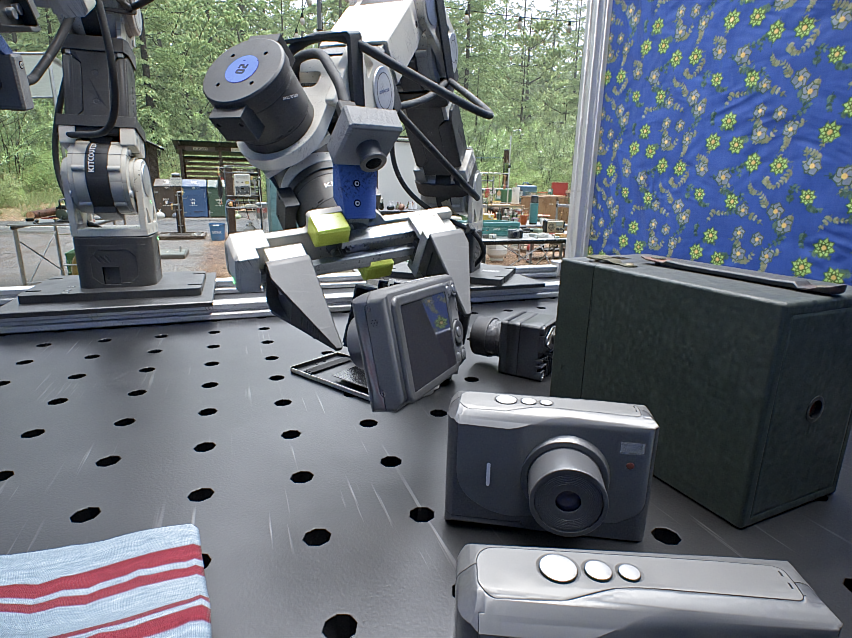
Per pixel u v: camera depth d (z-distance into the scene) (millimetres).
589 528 212
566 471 207
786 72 590
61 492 263
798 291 241
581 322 330
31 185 19025
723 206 678
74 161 546
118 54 572
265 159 346
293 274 295
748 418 234
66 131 553
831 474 268
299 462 296
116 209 577
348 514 250
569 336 342
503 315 644
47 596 183
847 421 261
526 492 231
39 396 379
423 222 360
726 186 672
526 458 228
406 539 233
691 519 251
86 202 562
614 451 224
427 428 340
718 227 687
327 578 209
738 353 236
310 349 498
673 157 748
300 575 211
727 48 657
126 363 450
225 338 528
